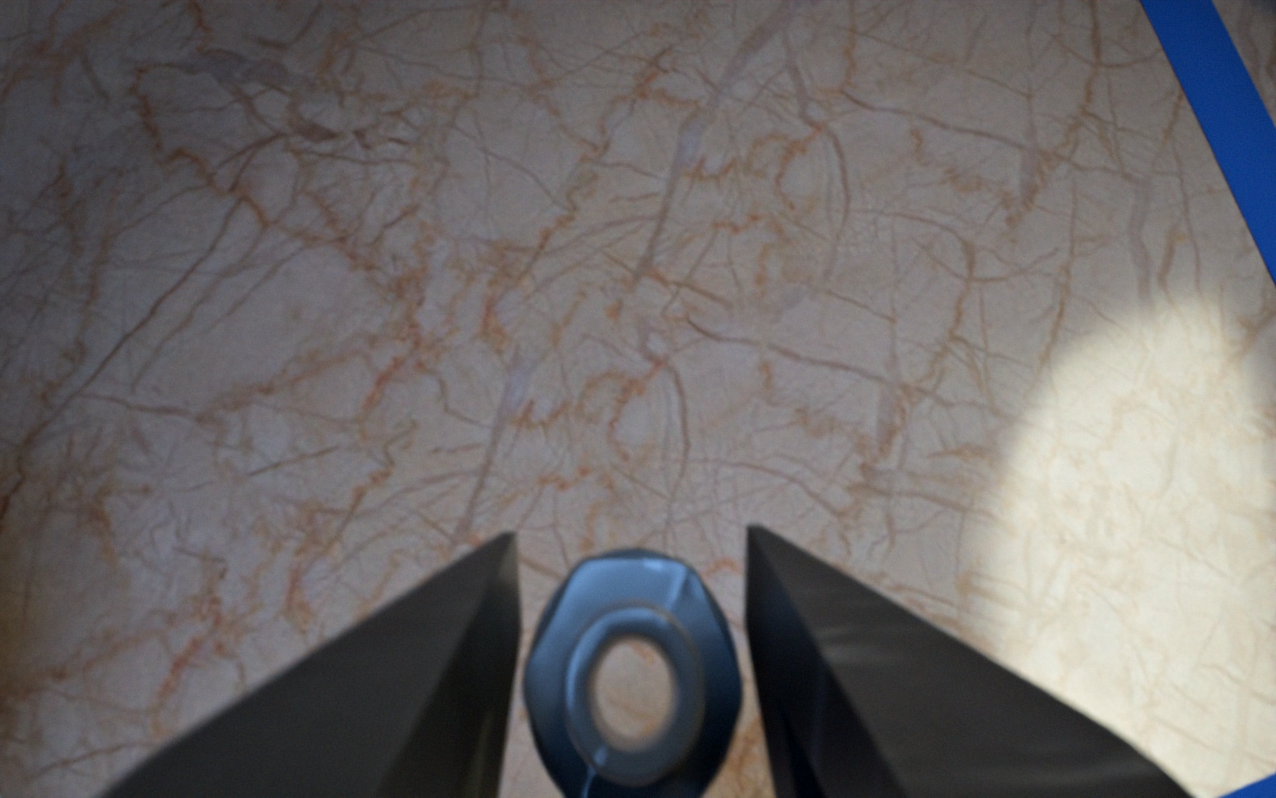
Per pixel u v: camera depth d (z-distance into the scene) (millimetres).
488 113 264
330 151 260
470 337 248
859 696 103
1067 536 240
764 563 133
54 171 257
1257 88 275
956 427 246
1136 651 234
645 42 271
